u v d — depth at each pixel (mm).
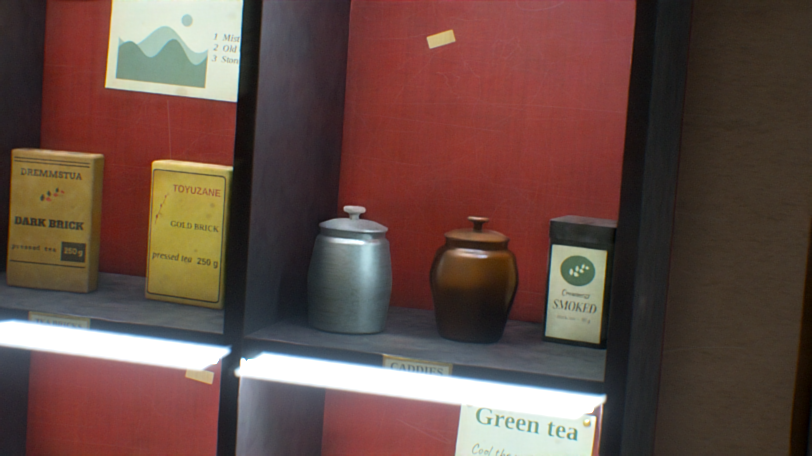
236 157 1559
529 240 1765
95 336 1618
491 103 1764
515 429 1786
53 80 1908
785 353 1716
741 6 1699
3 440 1902
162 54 1864
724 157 1717
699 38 1713
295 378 1738
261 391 1639
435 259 1628
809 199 1696
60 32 1900
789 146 1697
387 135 1800
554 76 1742
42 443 1953
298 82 1656
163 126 1874
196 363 1887
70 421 1940
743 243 1719
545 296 1657
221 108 1852
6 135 1840
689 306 1740
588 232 1630
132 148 1887
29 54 1873
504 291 1610
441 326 1629
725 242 1724
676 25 1578
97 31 1887
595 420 1761
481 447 1798
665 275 1701
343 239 1616
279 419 1701
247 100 1550
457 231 1627
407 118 1792
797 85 1690
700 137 1722
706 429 1746
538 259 1764
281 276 1664
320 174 1753
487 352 1578
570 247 1639
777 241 1709
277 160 1619
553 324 1652
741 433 1736
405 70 1788
